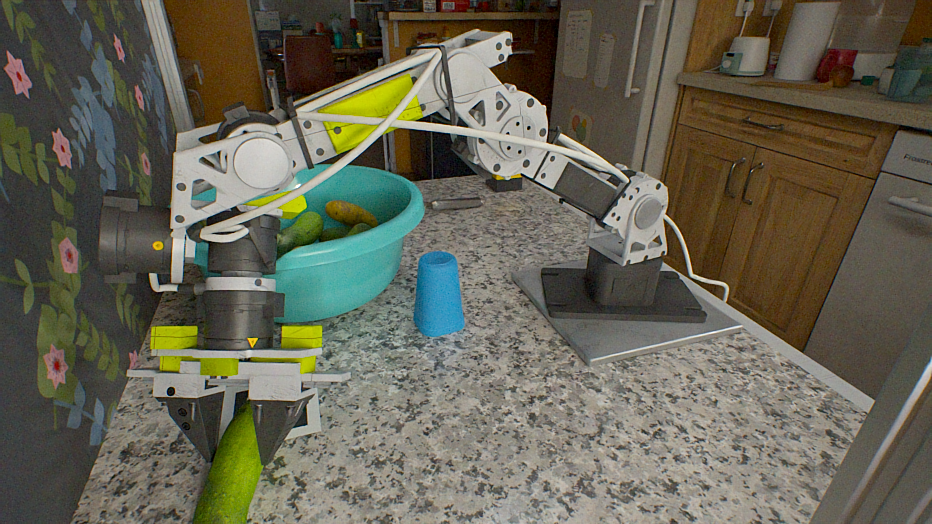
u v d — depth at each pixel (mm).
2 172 389
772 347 625
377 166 3902
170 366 430
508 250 866
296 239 706
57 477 399
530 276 758
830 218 1418
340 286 617
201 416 421
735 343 627
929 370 122
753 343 627
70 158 506
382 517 412
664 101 1903
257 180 385
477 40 453
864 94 1369
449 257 624
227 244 415
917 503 129
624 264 626
